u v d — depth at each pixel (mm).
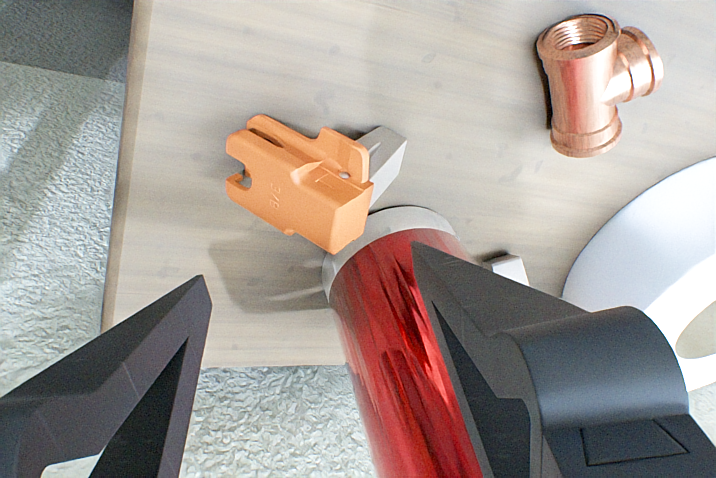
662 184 302
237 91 203
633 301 294
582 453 70
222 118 208
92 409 94
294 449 310
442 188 263
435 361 195
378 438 200
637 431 72
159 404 124
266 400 328
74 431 89
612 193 300
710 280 281
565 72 211
